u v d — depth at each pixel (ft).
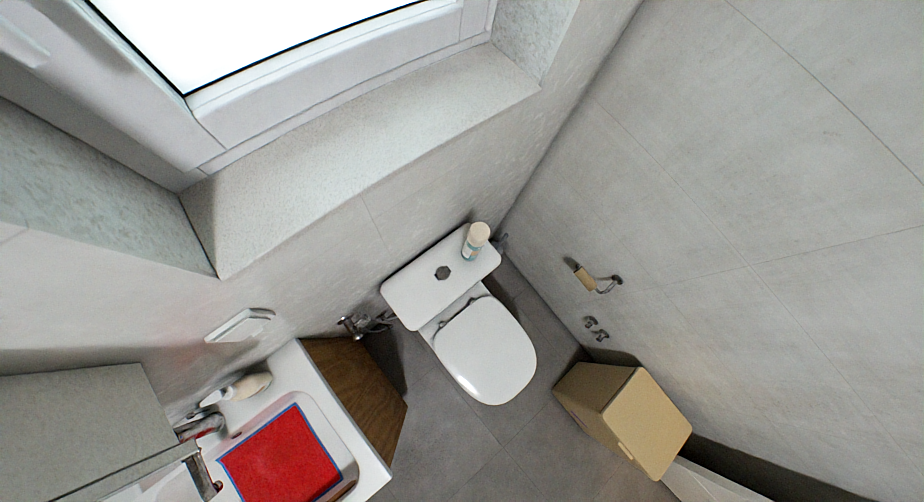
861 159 1.149
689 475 3.492
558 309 5.336
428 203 1.984
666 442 3.381
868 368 1.574
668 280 2.687
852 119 1.104
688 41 1.457
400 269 2.958
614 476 4.766
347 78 1.198
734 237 1.903
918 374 1.360
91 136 0.747
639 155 2.177
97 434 0.772
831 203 1.334
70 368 0.814
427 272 2.860
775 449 2.677
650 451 3.319
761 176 1.552
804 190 1.407
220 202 1.129
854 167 1.184
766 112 1.360
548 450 4.779
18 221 0.458
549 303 5.515
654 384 3.609
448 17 1.272
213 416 1.989
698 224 2.091
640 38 1.648
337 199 1.212
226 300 1.193
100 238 0.623
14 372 0.669
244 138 1.082
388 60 1.265
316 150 1.272
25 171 0.525
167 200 1.023
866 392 1.653
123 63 0.646
